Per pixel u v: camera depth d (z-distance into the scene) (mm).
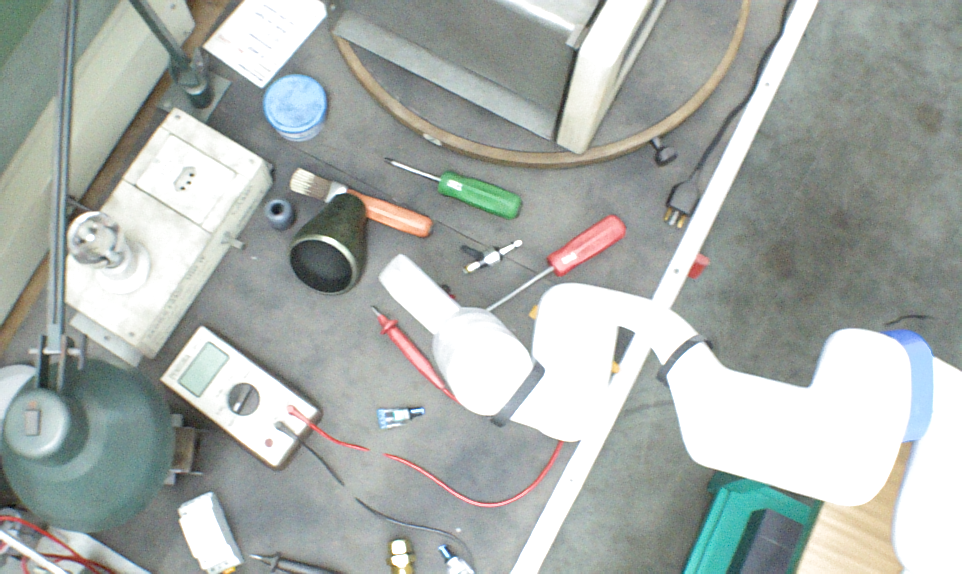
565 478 1248
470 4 1119
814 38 2405
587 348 960
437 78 1306
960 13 2434
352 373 1275
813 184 2313
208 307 1292
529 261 1314
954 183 2322
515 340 965
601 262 1316
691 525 2123
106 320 1198
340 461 1248
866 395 835
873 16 2424
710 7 1358
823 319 2236
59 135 846
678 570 2100
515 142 1304
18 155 1221
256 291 1298
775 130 2344
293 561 1205
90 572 1193
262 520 1229
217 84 1360
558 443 1259
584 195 1337
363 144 1349
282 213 1272
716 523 1984
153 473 900
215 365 1235
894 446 837
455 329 1017
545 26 1082
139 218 1229
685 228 1329
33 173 1216
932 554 833
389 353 1282
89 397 862
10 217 1202
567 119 1207
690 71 1334
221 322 1288
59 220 849
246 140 1348
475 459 1252
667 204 1323
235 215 1263
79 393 860
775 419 857
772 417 858
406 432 1259
